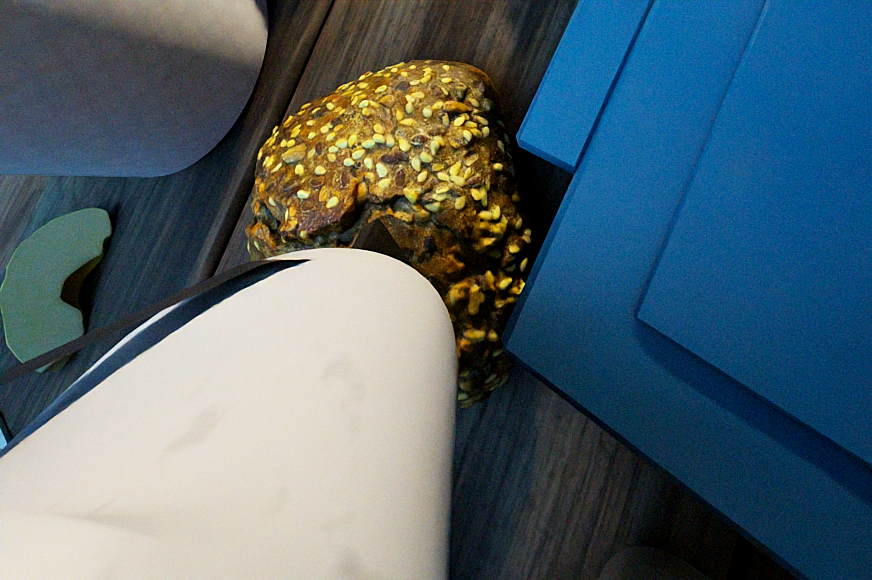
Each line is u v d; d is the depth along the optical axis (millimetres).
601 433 124
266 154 152
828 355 61
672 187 74
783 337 63
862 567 55
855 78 68
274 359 52
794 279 64
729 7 78
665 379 68
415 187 125
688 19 80
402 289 71
